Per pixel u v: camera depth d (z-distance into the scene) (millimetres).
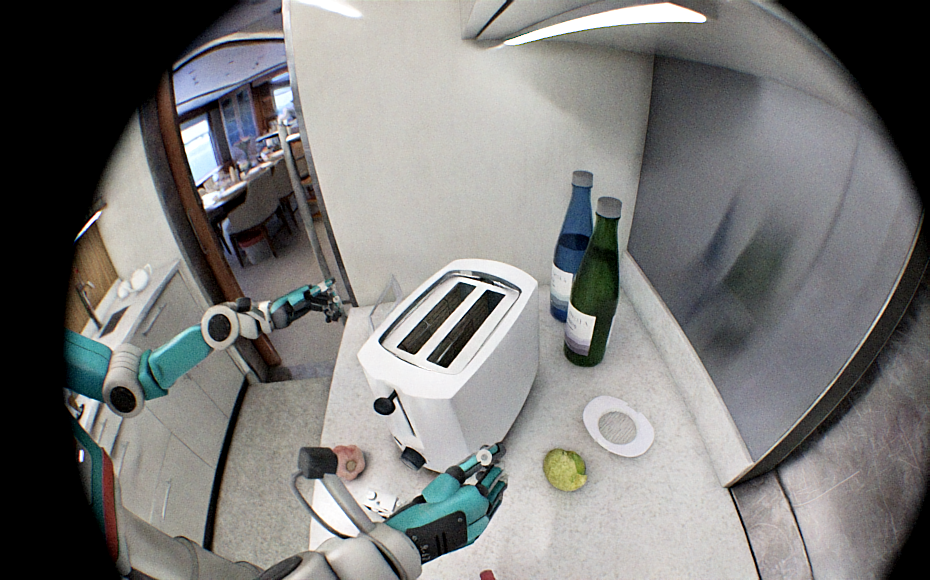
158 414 905
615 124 505
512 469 474
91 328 743
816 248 238
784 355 311
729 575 340
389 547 164
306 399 1672
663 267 570
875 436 235
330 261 2601
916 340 168
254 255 2643
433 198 577
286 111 3088
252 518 1202
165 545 271
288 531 1188
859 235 177
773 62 117
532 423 524
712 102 323
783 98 206
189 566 304
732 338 409
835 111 146
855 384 276
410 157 512
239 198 2669
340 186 523
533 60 412
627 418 524
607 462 476
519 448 496
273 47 1948
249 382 1724
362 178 522
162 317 976
